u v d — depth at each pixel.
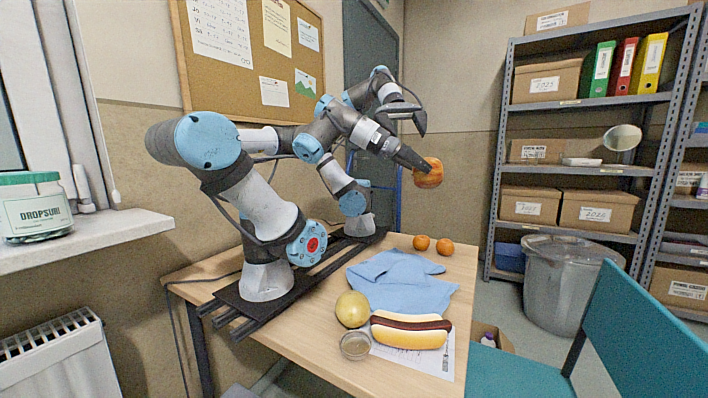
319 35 1.192
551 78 1.525
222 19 0.768
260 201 0.377
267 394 1.066
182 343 0.758
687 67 1.218
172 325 0.679
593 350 1.258
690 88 1.226
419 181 0.499
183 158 0.289
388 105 0.612
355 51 1.530
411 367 0.389
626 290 0.486
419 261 0.679
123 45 0.578
